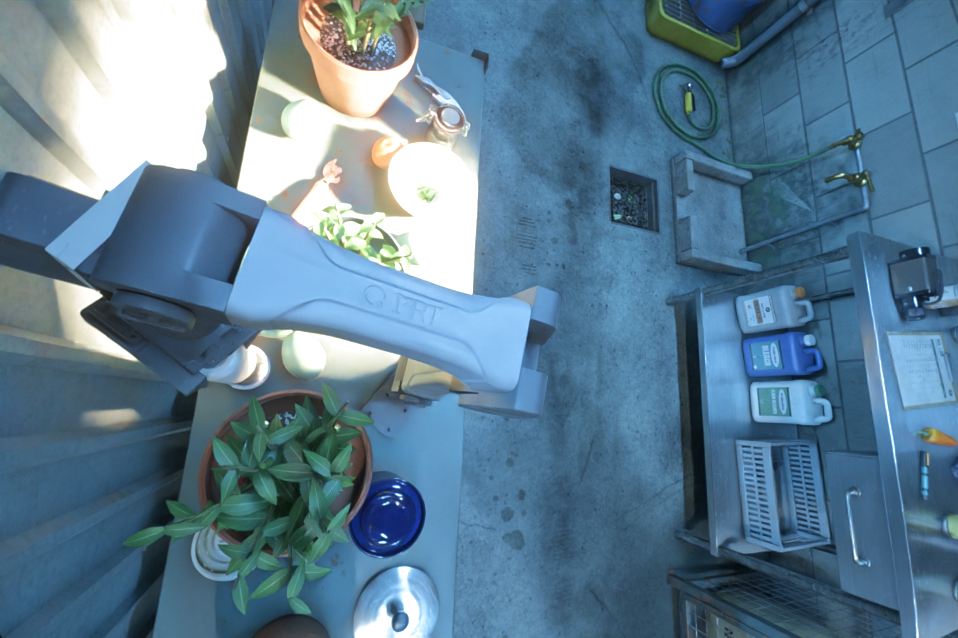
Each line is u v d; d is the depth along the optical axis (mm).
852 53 1946
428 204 788
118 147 459
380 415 686
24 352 338
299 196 714
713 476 1711
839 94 1978
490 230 1798
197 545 561
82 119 392
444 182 798
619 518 1766
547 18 2154
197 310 228
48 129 335
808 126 2096
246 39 881
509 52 2020
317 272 238
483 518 1560
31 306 357
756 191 2321
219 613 571
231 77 822
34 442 370
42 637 399
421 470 703
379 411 687
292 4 773
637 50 2361
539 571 1599
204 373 416
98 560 533
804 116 2121
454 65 879
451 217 743
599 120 2151
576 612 1621
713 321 1874
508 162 1897
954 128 1577
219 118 744
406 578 655
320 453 388
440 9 1920
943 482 1221
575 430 1768
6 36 288
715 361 1834
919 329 1325
